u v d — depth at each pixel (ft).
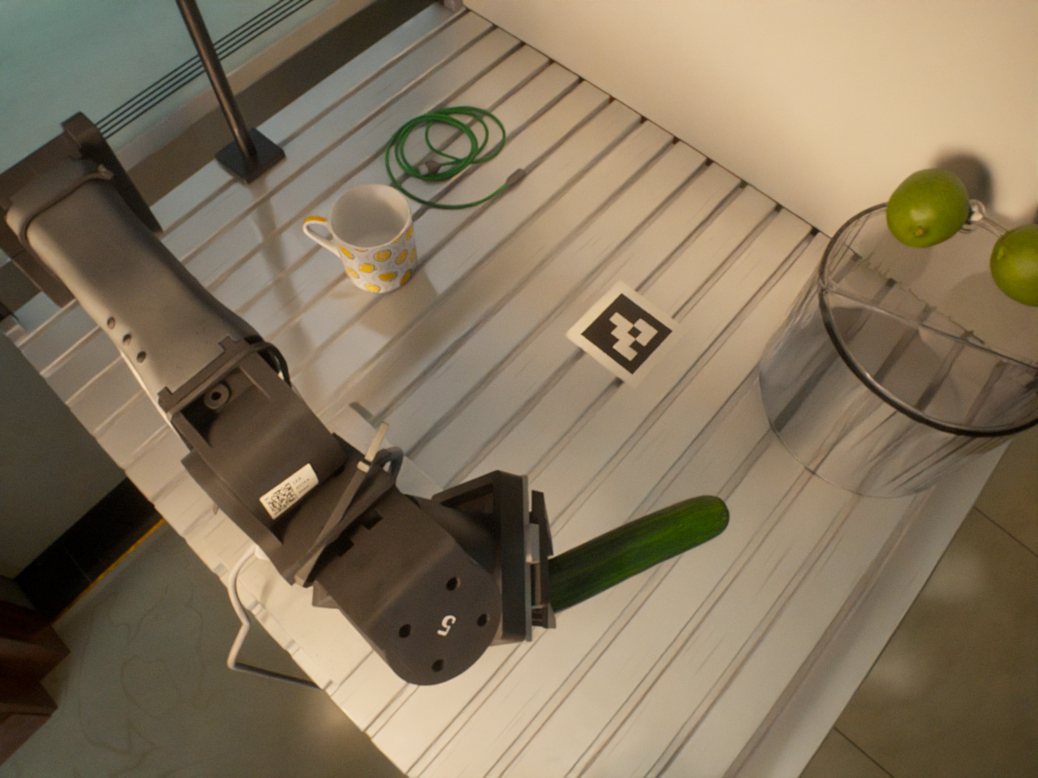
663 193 2.789
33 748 4.556
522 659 2.087
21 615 4.592
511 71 3.059
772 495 2.293
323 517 1.151
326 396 2.427
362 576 1.080
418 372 2.466
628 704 2.073
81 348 2.534
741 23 2.328
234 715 4.675
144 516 5.226
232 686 4.751
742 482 2.311
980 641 4.879
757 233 2.763
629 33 2.693
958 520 2.259
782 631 2.120
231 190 2.788
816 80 2.284
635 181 2.862
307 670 2.069
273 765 4.553
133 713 4.666
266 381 1.129
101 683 4.740
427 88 3.014
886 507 2.277
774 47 2.306
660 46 2.635
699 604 2.153
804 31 2.190
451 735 2.036
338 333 2.546
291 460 1.107
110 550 5.118
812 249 2.688
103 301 1.210
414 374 2.462
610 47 2.811
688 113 2.775
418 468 2.296
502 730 2.007
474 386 2.450
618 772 1.962
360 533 1.159
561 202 2.767
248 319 2.548
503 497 1.467
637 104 2.933
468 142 2.890
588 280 2.668
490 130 2.917
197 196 2.776
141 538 5.156
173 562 5.090
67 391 2.429
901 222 1.906
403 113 2.954
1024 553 5.136
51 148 1.340
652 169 2.838
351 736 4.634
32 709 4.411
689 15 2.448
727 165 2.825
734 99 2.573
